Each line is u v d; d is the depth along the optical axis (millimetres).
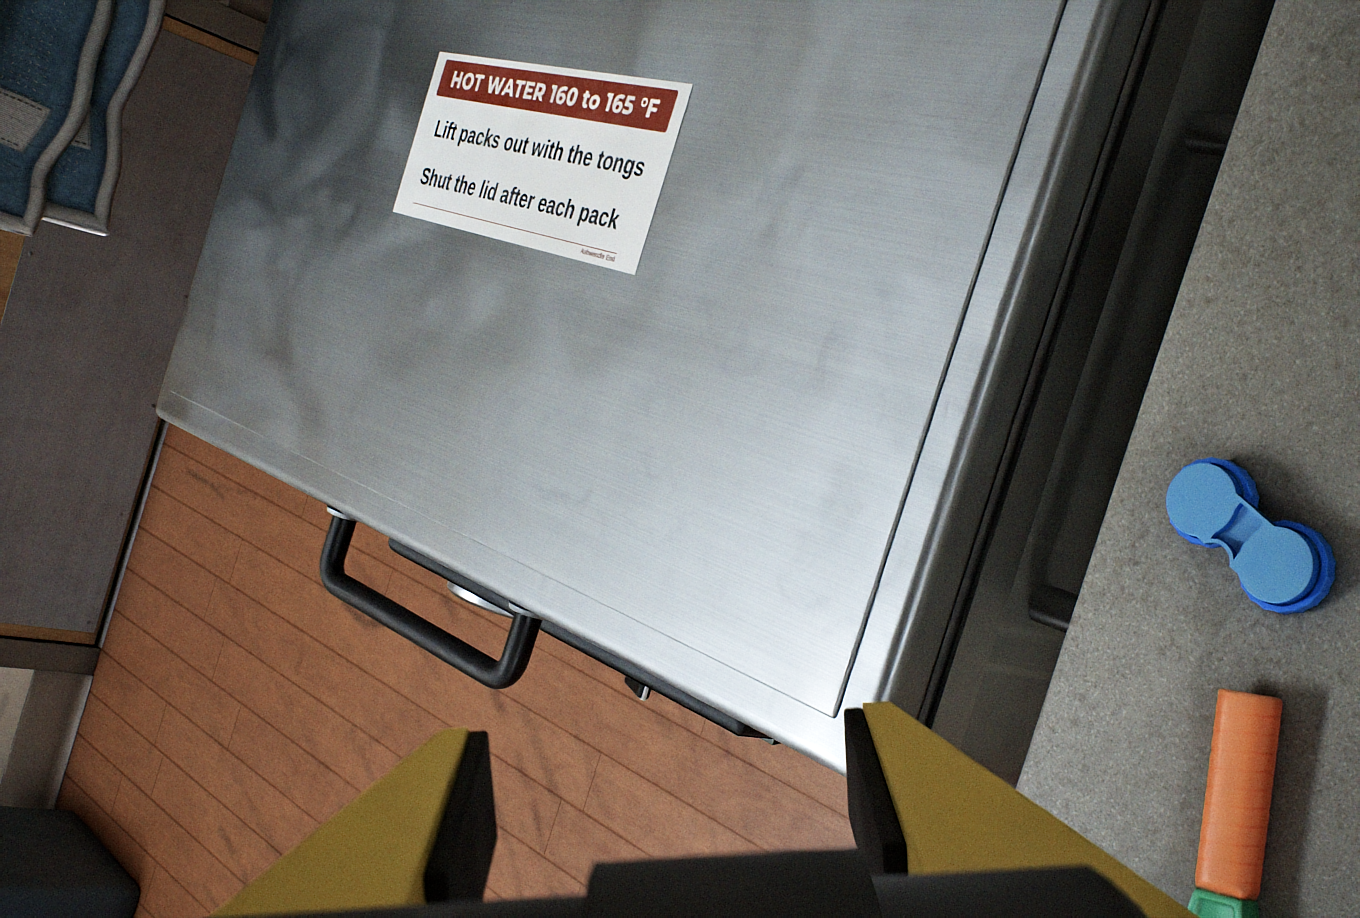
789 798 1761
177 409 1139
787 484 735
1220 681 513
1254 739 488
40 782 2877
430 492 918
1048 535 730
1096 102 672
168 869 2600
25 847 2630
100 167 1303
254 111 1134
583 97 885
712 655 748
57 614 2815
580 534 825
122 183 2703
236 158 1144
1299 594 487
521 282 894
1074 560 750
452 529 899
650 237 828
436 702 2209
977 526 692
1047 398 700
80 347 2724
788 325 751
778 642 722
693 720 1877
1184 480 516
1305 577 486
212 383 1108
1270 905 490
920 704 696
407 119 1000
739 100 800
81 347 2725
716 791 1834
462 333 924
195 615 2682
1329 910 478
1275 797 494
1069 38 674
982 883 62
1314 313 513
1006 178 682
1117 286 717
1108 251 703
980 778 145
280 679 2478
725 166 799
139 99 2687
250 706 2521
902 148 723
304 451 1015
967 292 684
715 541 759
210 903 2500
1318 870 482
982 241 684
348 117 1048
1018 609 728
